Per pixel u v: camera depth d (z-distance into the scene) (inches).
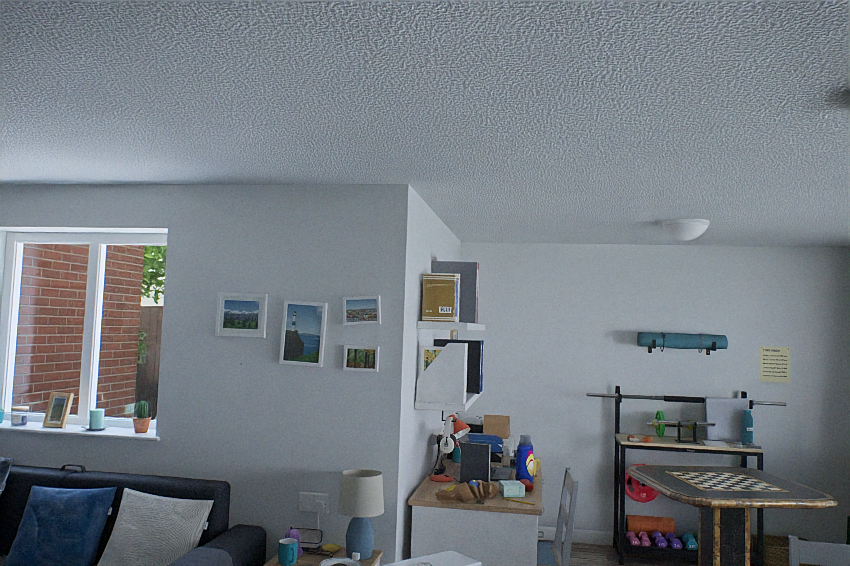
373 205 135.56
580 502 211.44
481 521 134.42
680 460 207.65
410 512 143.94
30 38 69.63
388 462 131.18
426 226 156.38
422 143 104.56
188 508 125.01
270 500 134.39
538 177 125.14
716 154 105.21
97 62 75.61
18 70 78.93
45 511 126.54
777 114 85.45
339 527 131.76
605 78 75.29
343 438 132.96
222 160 120.13
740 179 121.34
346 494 123.12
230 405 137.23
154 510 125.17
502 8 59.67
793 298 205.94
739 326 207.82
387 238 134.58
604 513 210.05
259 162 120.70
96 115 95.65
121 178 138.77
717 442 194.87
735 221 165.63
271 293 137.63
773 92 77.85
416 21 62.78
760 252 208.46
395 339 132.78
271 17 62.96
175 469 138.09
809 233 180.49
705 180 123.04
